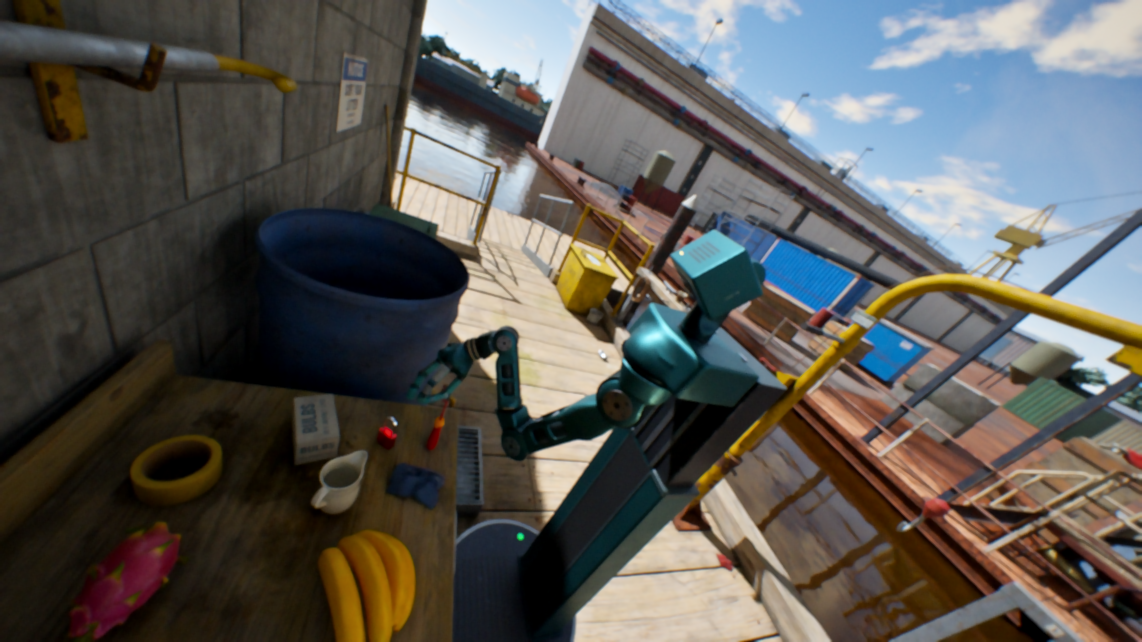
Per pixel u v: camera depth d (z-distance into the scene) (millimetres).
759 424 1829
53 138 434
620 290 6715
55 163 448
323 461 688
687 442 721
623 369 621
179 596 469
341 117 1471
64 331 515
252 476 617
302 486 637
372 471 712
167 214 659
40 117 420
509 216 7786
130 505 521
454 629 1035
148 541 448
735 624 1692
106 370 608
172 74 592
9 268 427
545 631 1099
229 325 987
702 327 602
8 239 419
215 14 652
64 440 493
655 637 1490
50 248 468
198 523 536
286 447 680
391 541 565
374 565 512
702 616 1655
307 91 1106
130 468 556
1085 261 4771
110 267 564
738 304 542
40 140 426
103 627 401
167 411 645
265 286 858
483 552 1244
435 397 815
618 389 643
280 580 523
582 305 3937
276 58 888
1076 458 6082
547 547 1123
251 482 609
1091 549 4549
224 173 795
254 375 1248
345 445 732
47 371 505
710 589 1792
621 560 904
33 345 477
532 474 1912
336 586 476
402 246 1299
